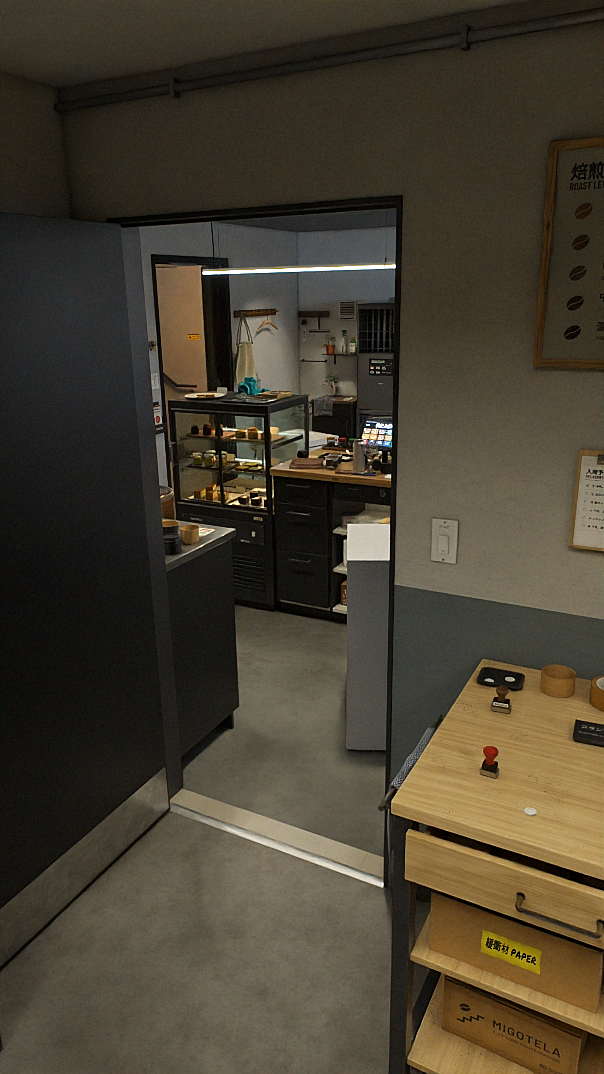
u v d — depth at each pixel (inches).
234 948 87.93
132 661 98.96
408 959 63.52
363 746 124.09
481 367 72.49
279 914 92.59
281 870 99.61
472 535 77.72
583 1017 57.91
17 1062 75.44
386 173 71.54
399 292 73.92
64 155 87.99
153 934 90.08
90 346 84.95
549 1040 64.16
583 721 67.74
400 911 62.36
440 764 63.02
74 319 82.32
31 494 80.17
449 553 79.14
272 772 119.93
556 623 76.18
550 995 59.61
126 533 94.56
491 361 71.89
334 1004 80.82
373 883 97.06
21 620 81.23
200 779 118.56
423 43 66.02
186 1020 79.38
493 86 65.29
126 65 77.51
